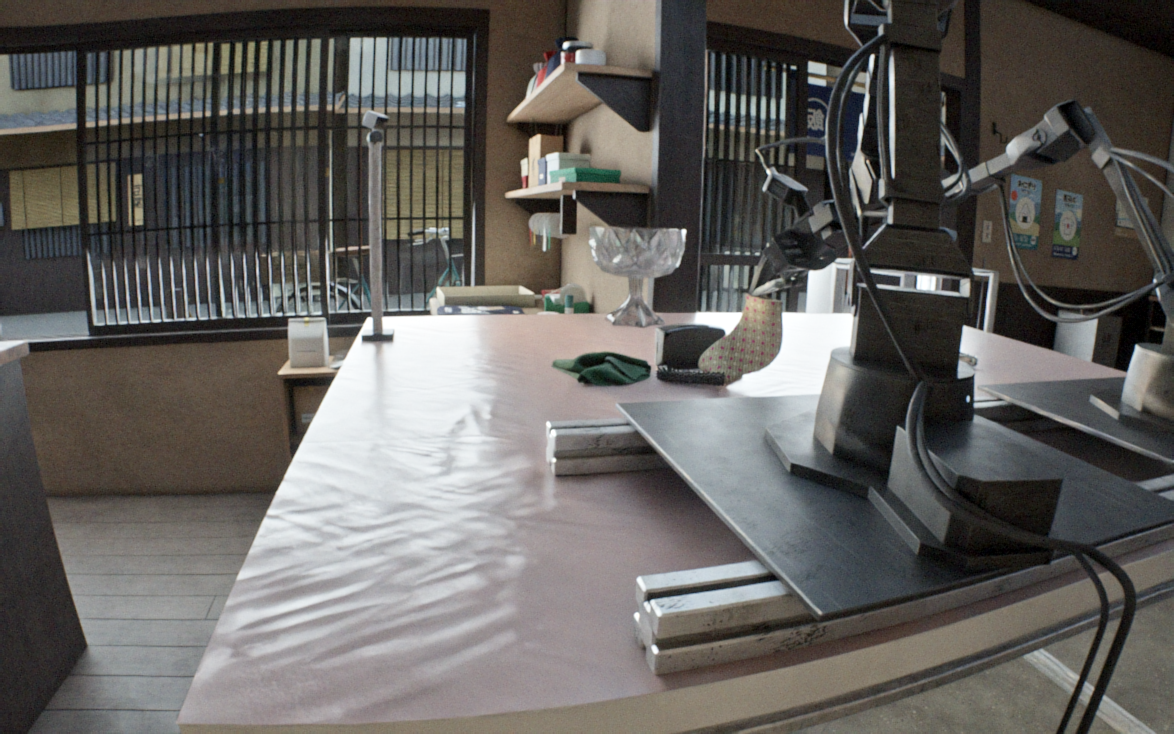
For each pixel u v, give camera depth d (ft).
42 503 4.464
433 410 2.552
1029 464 1.152
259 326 8.127
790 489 1.496
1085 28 10.141
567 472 1.944
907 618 1.189
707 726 1.125
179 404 7.991
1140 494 1.386
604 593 1.336
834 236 2.568
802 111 9.226
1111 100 10.717
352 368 3.191
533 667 1.093
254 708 0.921
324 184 7.909
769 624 1.129
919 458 1.200
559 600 1.306
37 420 7.472
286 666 1.037
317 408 7.875
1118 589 1.344
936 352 1.578
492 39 7.882
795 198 2.729
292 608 1.213
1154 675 4.619
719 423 1.980
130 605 5.618
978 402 2.368
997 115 10.042
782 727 1.175
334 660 1.070
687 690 1.046
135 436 7.917
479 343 3.860
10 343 4.170
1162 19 9.234
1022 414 2.351
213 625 5.531
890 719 4.578
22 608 3.996
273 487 8.587
